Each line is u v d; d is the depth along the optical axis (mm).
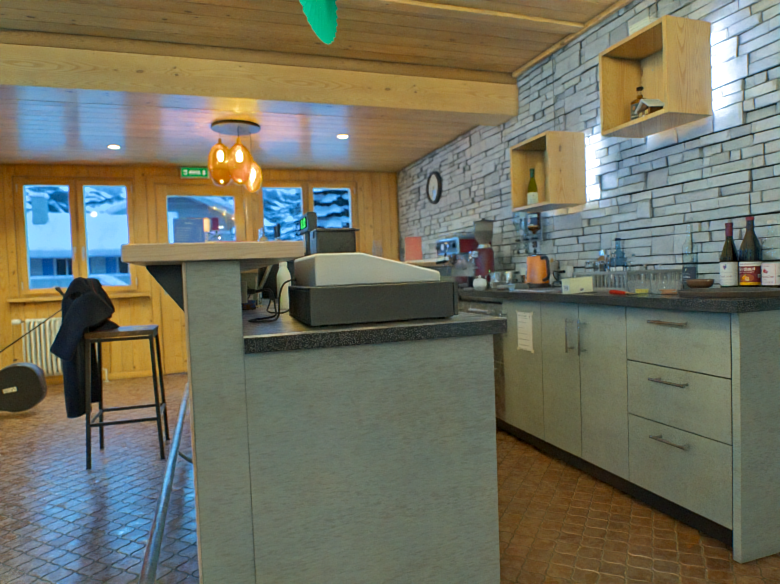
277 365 1304
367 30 3273
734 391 1806
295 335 1295
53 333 5458
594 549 1950
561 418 2733
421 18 3144
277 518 1312
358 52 3596
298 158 5761
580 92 3428
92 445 3444
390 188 6740
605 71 2791
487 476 1492
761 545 1837
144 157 5425
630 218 3066
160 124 4309
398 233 6787
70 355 2880
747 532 1814
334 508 1356
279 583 1317
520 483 2580
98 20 3005
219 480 1267
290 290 1724
